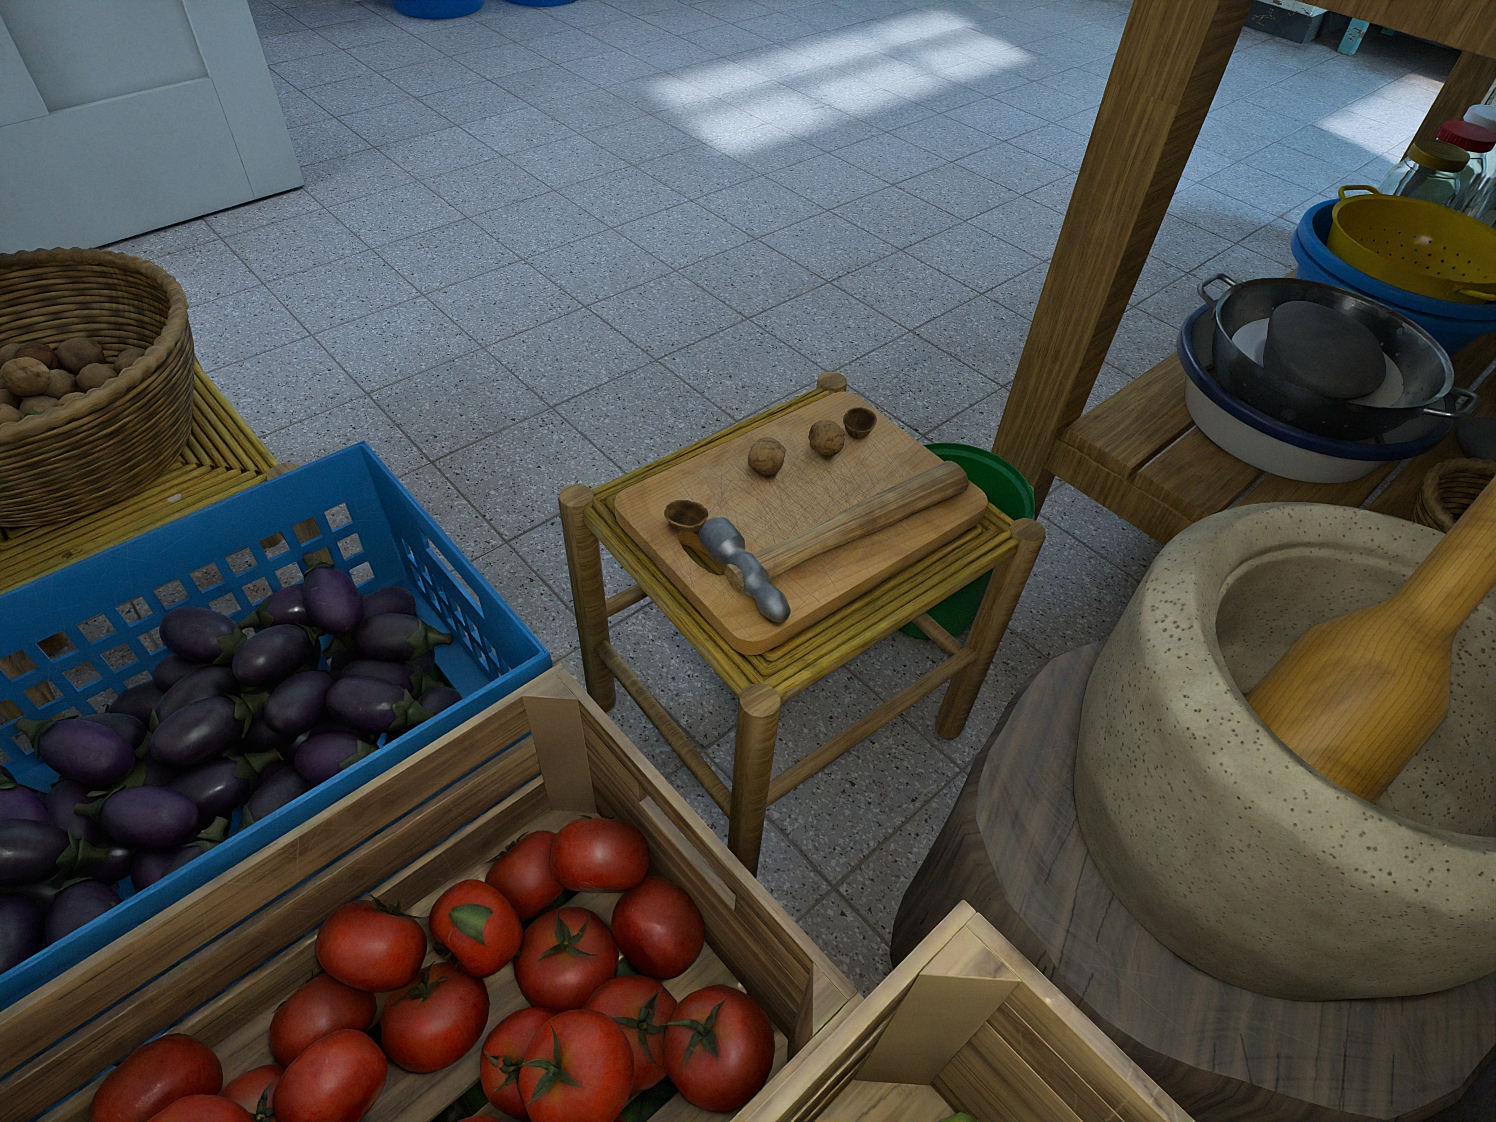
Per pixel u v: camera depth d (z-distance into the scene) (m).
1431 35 0.638
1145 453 1.040
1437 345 1.009
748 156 2.039
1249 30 2.912
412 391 1.398
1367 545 0.551
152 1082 0.519
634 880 0.623
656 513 0.750
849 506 0.768
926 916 0.736
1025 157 2.117
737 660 0.676
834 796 0.964
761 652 0.677
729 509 0.758
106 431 0.679
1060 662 0.727
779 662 0.674
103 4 1.447
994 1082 0.389
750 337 1.545
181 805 0.622
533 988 0.601
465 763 0.611
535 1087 0.517
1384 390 1.000
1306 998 0.530
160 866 0.618
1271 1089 0.520
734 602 0.689
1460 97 1.628
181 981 0.538
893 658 1.094
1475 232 1.201
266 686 0.761
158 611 0.734
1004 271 1.745
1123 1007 0.548
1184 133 0.823
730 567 0.683
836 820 0.946
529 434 1.342
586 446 1.330
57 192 1.538
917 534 0.749
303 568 0.809
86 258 0.789
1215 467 1.030
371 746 0.680
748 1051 0.545
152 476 0.760
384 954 0.568
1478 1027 0.549
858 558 0.727
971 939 0.336
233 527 0.735
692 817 0.556
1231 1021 0.545
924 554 0.754
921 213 1.892
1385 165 2.213
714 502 0.762
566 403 1.397
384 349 1.469
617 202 1.856
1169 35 0.760
